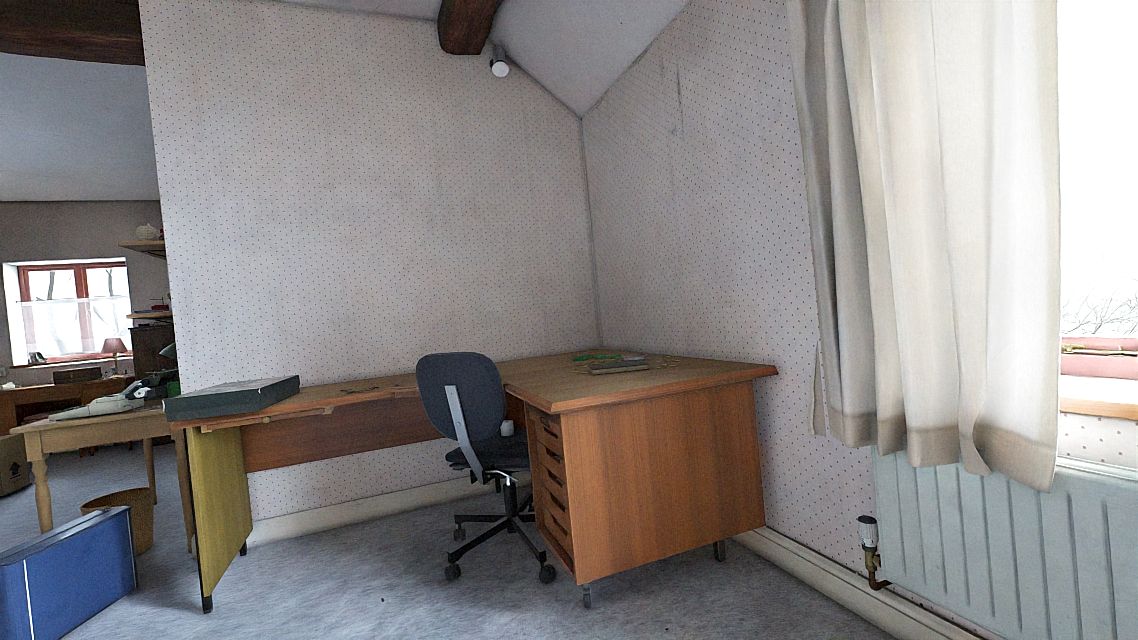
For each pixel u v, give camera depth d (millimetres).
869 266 1112
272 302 2321
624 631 1430
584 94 2700
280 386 1907
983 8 926
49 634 1621
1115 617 828
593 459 1412
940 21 946
